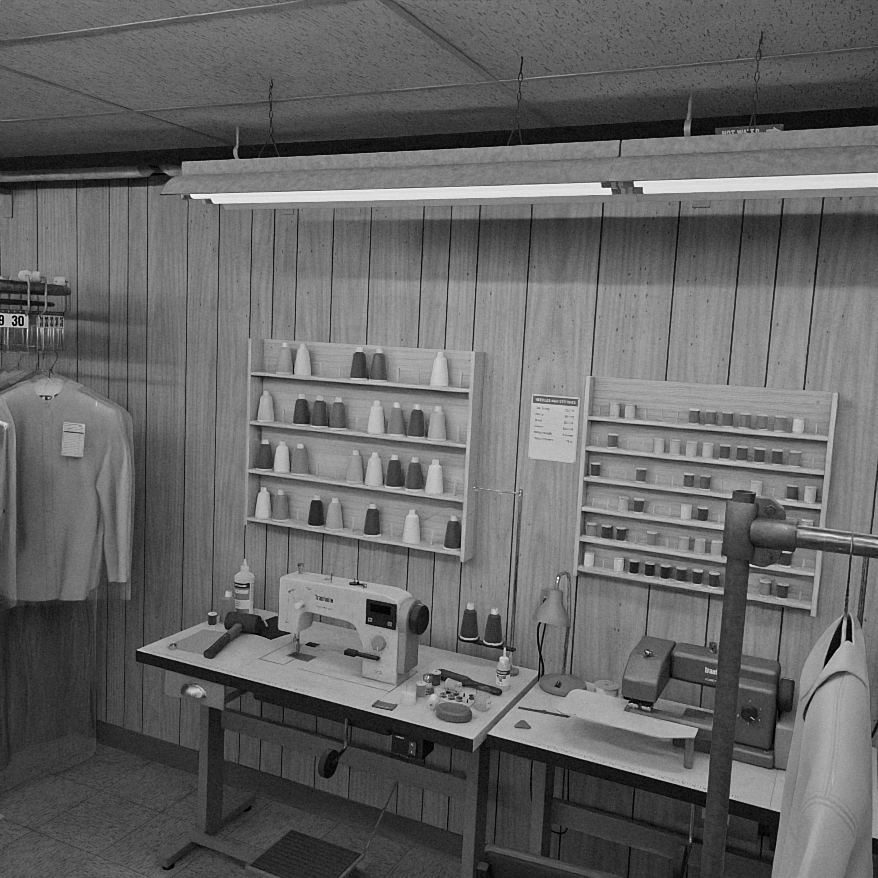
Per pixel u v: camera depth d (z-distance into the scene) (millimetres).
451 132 2803
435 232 2905
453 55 2024
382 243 2995
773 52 1911
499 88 2266
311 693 2577
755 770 2250
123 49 2111
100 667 3760
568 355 2741
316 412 3082
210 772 3086
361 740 3204
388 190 2125
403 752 2445
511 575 2888
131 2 1794
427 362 2944
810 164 1661
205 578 3465
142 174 3215
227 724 3097
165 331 3448
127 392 3564
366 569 3133
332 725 3255
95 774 3534
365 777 3209
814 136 1713
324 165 2200
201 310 3361
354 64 2130
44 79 2428
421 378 2959
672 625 2669
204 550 3455
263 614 3253
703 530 2593
